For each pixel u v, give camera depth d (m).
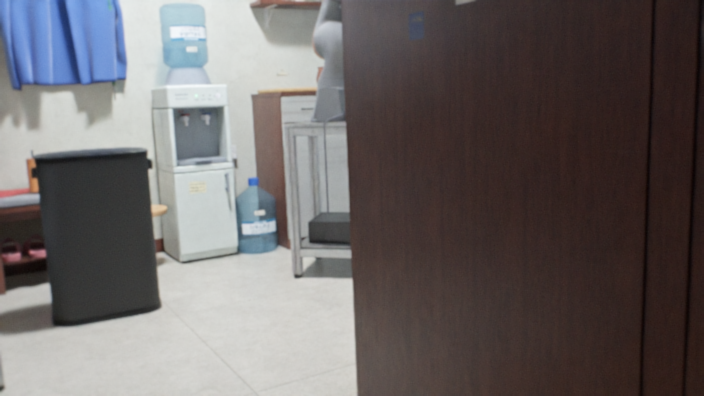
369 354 1.389
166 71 3.445
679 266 0.713
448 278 1.101
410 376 1.248
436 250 1.124
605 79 0.772
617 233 0.782
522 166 0.913
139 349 2.147
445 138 1.065
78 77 3.189
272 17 3.719
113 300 2.444
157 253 3.515
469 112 1.003
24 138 3.132
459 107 1.024
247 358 2.036
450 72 1.034
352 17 1.293
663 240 0.727
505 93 0.927
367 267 1.353
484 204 0.996
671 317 0.729
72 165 2.324
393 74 1.183
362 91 1.290
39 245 3.078
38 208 2.860
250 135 3.733
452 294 1.096
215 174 3.269
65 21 3.139
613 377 0.812
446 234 1.092
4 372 2.002
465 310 1.069
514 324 0.965
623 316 0.788
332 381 1.847
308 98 3.412
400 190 1.206
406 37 1.133
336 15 2.886
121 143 3.368
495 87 0.945
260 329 2.289
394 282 1.262
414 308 1.208
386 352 1.322
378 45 1.218
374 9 1.216
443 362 1.143
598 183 0.799
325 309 2.476
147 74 3.396
